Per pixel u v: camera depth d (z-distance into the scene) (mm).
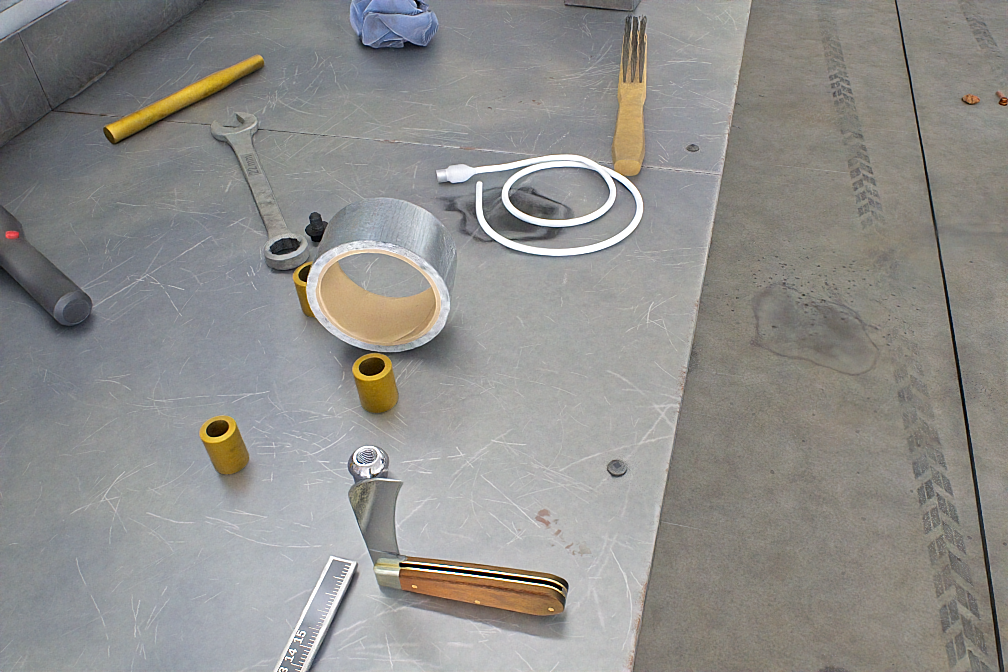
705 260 630
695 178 715
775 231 2166
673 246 644
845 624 1350
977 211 2189
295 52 963
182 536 466
